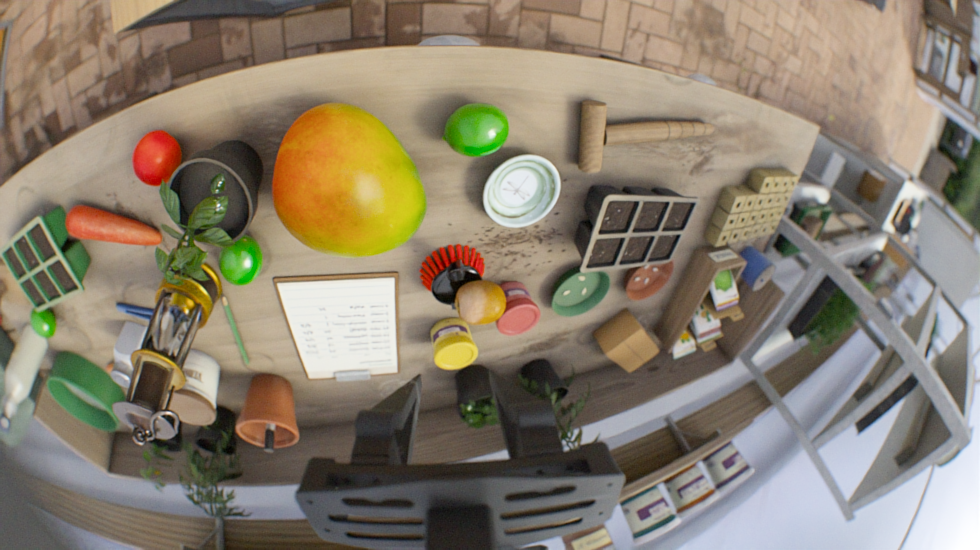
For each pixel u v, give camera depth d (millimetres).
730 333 852
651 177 467
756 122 451
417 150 345
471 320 417
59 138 476
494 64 306
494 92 327
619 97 368
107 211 228
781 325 763
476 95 324
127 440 452
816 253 624
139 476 404
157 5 163
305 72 253
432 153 352
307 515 117
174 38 578
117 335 325
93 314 284
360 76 275
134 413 177
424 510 122
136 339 317
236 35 682
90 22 326
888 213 1032
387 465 138
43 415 210
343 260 403
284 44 773
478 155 323
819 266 619
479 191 402
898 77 1580
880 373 542
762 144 488
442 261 455
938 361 548
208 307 323
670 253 516
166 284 277
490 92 326
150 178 207
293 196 225
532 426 162
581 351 736
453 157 363
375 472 132
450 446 645
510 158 361
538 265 515
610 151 417
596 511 137
